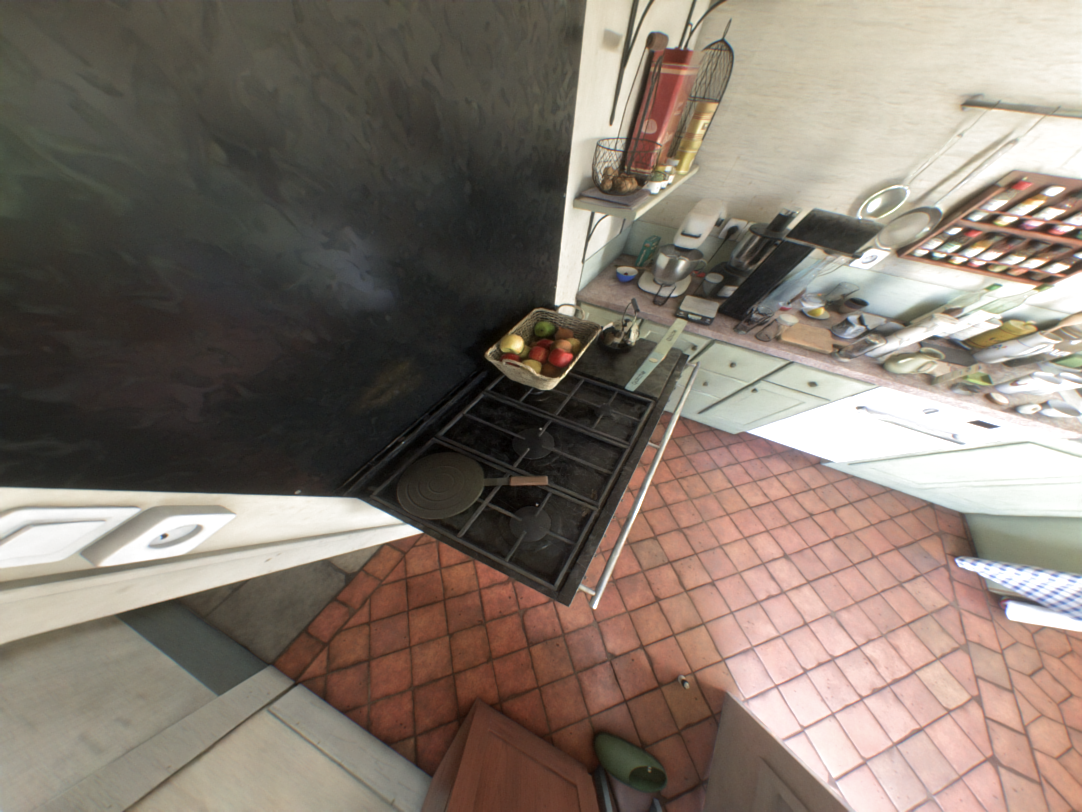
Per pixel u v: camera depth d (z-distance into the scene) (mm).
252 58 195
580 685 1013
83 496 253
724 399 1427
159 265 212
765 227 962
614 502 608
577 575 520
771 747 803
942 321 822
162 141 184
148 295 216
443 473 587
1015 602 1186
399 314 433
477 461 656
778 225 922
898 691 1052
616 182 655
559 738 930
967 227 864
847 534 1399
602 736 922
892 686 1060
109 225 185
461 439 689
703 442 1684
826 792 663
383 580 1170
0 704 637
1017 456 1020
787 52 723
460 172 381
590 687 1009
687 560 1283
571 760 894
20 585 243
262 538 465
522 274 682
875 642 1139
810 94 766
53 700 680
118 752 644
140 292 212
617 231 1145
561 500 612
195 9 169
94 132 164
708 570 1264
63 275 182
